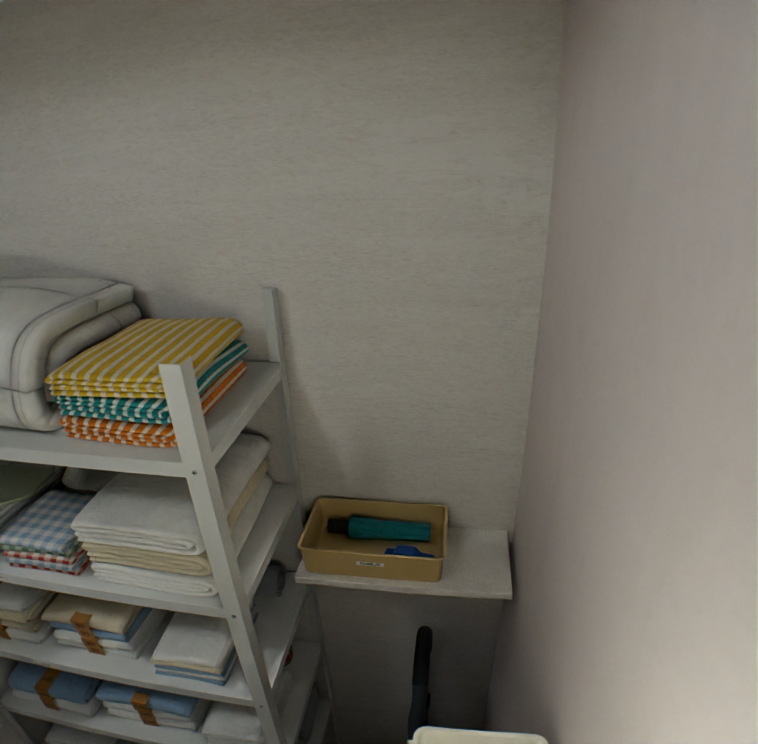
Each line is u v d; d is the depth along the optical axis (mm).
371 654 1553
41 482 1094
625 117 476
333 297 1043
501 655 1317
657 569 367
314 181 944
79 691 1254
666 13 362
